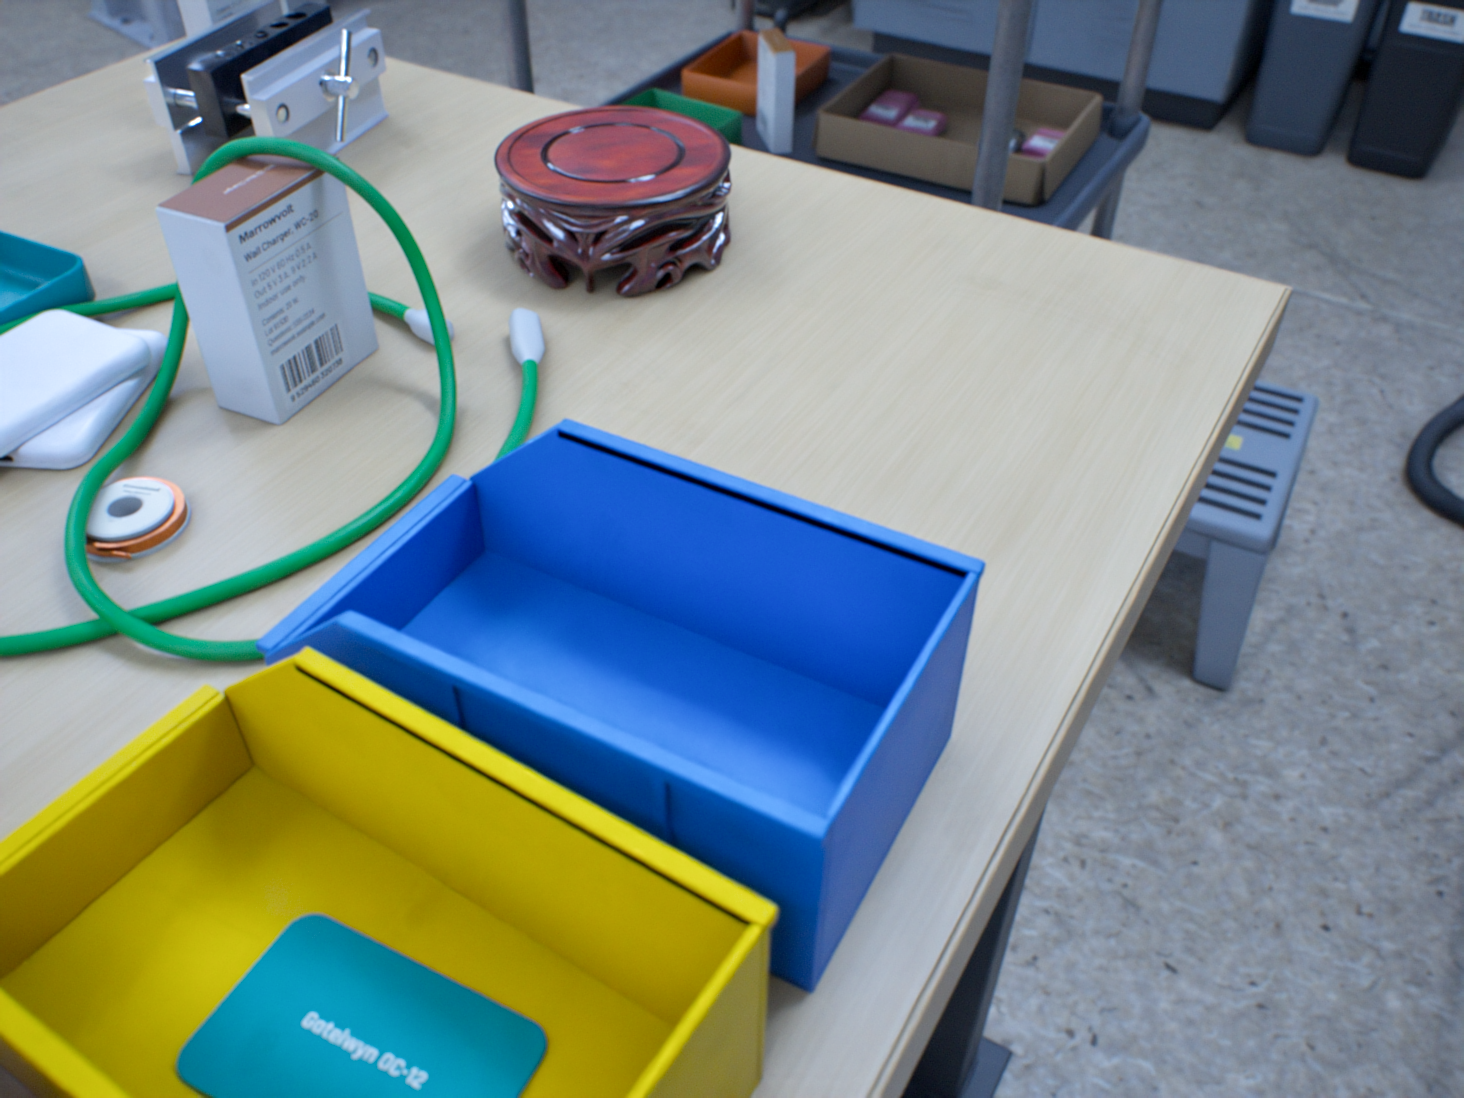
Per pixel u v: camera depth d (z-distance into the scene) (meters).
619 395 0.559
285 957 0.344
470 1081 0.318
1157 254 0.661
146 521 0.477
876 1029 0.335
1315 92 2.471
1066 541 0.486
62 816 0.341
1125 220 2.341
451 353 0.545
